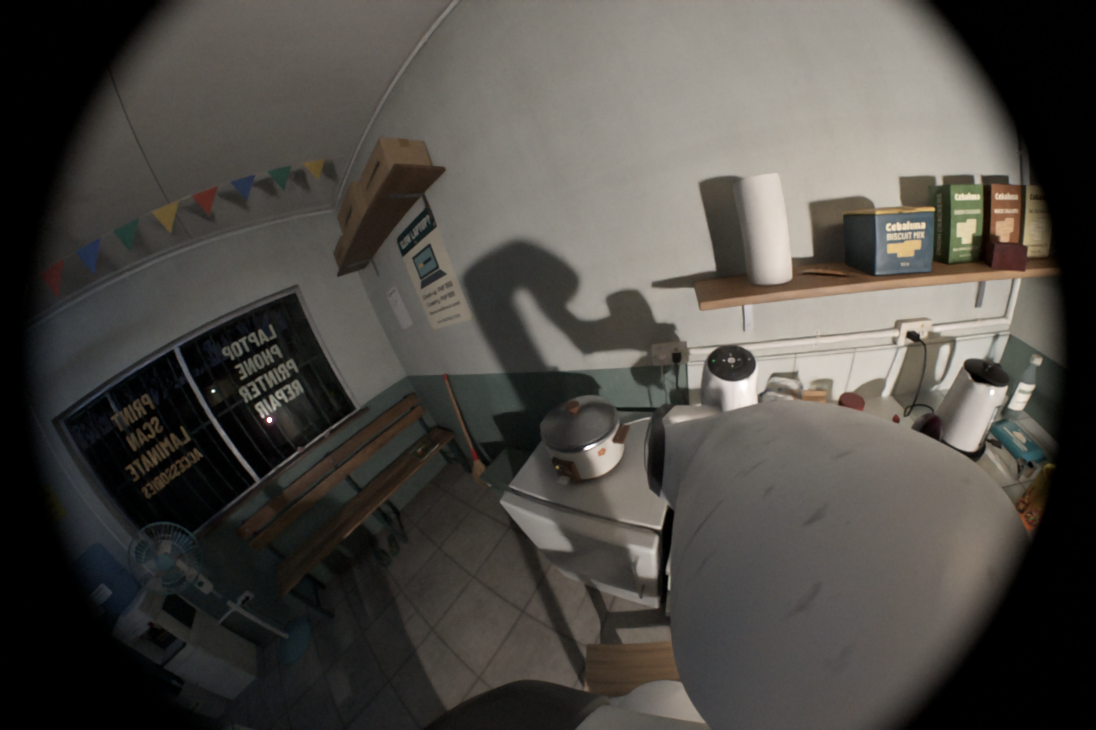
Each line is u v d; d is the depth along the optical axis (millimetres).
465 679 520
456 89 585
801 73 178
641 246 617
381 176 678
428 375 1711
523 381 1157
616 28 310
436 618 827
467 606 888
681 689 98
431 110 671
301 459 1120
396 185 728
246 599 491
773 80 226
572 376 983
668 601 479
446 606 895
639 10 256
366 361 1684
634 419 821
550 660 581
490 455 1834
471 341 1220
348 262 1218
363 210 863
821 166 270
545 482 698
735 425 81
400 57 546
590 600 808
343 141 872
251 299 967
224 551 536
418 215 987
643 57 337
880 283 197
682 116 388
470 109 614
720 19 192
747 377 246
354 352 1606
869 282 212
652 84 372
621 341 795
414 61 562
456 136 695
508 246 838
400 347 1772
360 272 1608
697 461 88
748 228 356
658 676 224
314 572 983
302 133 637
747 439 61
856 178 227
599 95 445
